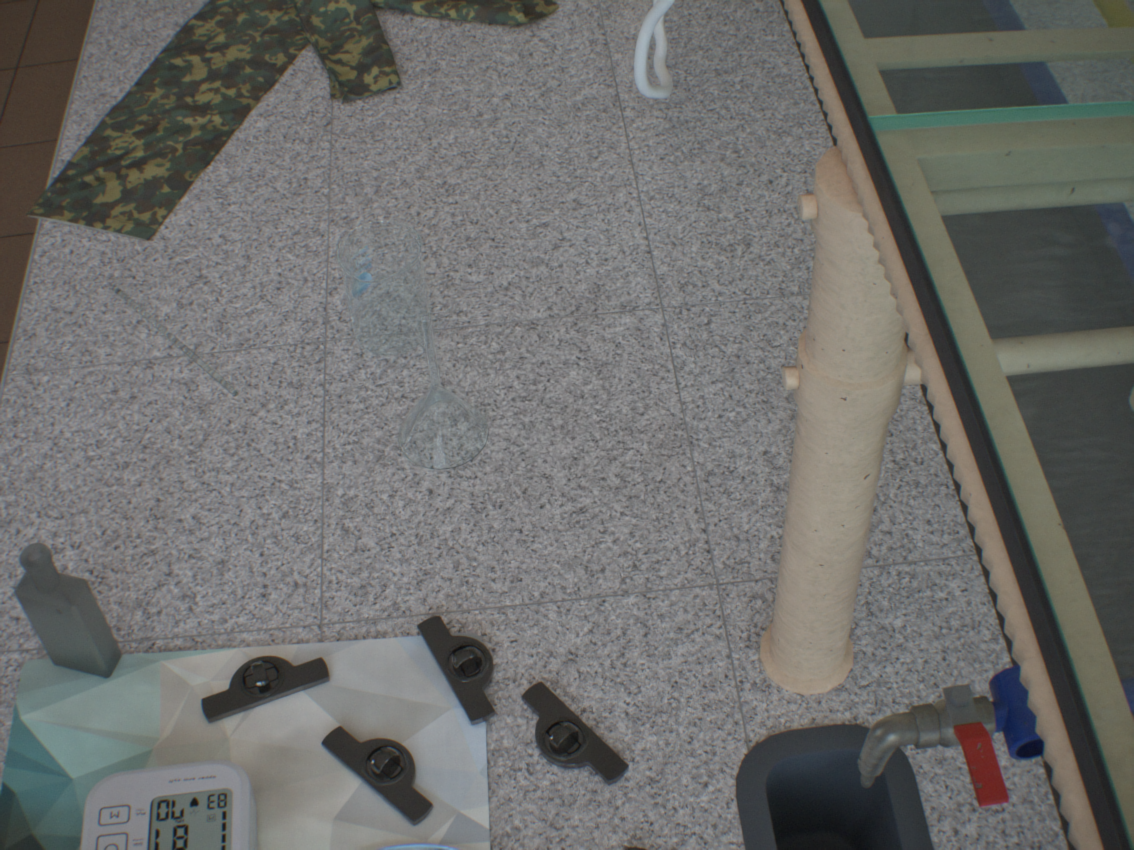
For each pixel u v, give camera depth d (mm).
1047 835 958
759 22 1606
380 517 1166
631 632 1085
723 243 1364
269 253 1382
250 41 1621
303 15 1633
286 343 1300
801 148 1454
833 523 906
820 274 776
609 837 976
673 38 1590
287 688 1053
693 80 1537
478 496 1177
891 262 671
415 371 1271
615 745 1023
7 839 983
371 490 1185
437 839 977
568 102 1518
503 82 1547
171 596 1123
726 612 1093
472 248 1373
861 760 838
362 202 1425
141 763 1022
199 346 1303
